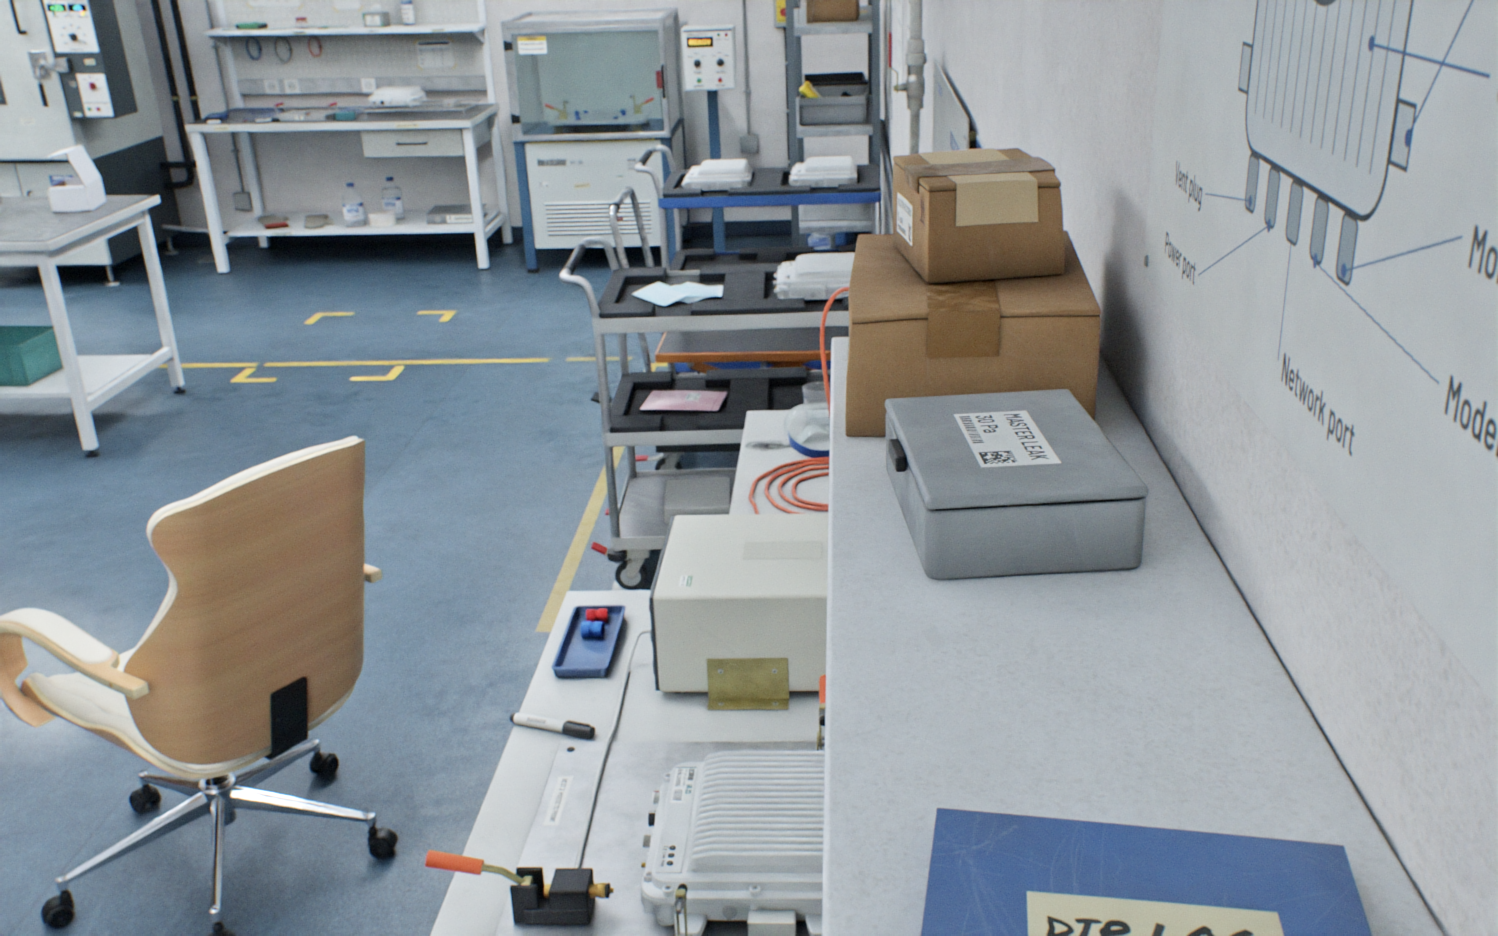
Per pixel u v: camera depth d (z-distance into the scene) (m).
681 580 2.124
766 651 2.102
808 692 2.146
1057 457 0.816
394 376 6.545
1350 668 0.608
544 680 2.212
